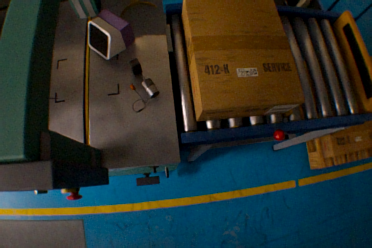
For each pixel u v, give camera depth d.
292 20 0.850
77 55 0.728
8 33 0.331
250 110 0.637
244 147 1.543
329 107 0.749
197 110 0.660
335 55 0.815
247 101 0.595
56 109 0.685
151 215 1.428
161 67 0.726
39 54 0.343
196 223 1.427
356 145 1.304
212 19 0.646
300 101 0.609
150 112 0.693
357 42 0.765
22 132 0.296
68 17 0.762
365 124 1.338
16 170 0.305
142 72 0.720
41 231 1.362
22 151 0.290
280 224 1.438
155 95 0.685
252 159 1.528
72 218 1.399
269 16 0.668
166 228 1.414
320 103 0.765
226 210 1.450
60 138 0.407
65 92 0.698
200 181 1.486
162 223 1.420
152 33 0.753
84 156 0.524
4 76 0.314
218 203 1.459
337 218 1.452
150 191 1.461
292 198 1.478
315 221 1.445
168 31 1.557
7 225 1.353
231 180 1.493
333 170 1.529
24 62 0.320
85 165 0.440
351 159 1.406
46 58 0.368
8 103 0.304
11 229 1.348
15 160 0.300
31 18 0.338
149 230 1.407
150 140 0.675
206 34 0.631
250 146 1.546
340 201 1.480
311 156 1.503
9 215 1.373
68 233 1.372
